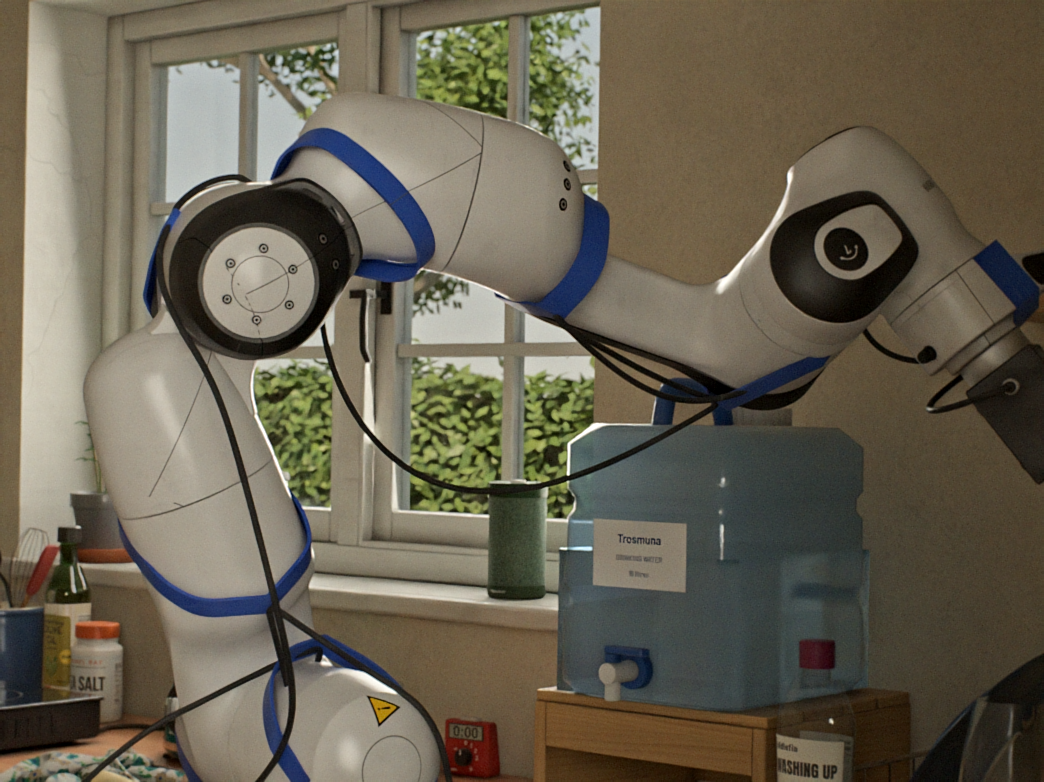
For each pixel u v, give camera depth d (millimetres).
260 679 1417
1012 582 2319
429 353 3148
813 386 2489
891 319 1488
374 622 2945
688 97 2614
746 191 2556
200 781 1474
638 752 2199
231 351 1292
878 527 2429
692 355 1509
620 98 2683
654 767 2434
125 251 3582
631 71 2672
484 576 3027
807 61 2503
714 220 2585
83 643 3139
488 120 1376
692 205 2607
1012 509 2320
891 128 2428
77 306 3562
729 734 2126
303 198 1304
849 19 2467
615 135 2687
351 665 1439
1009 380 1415
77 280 3562
